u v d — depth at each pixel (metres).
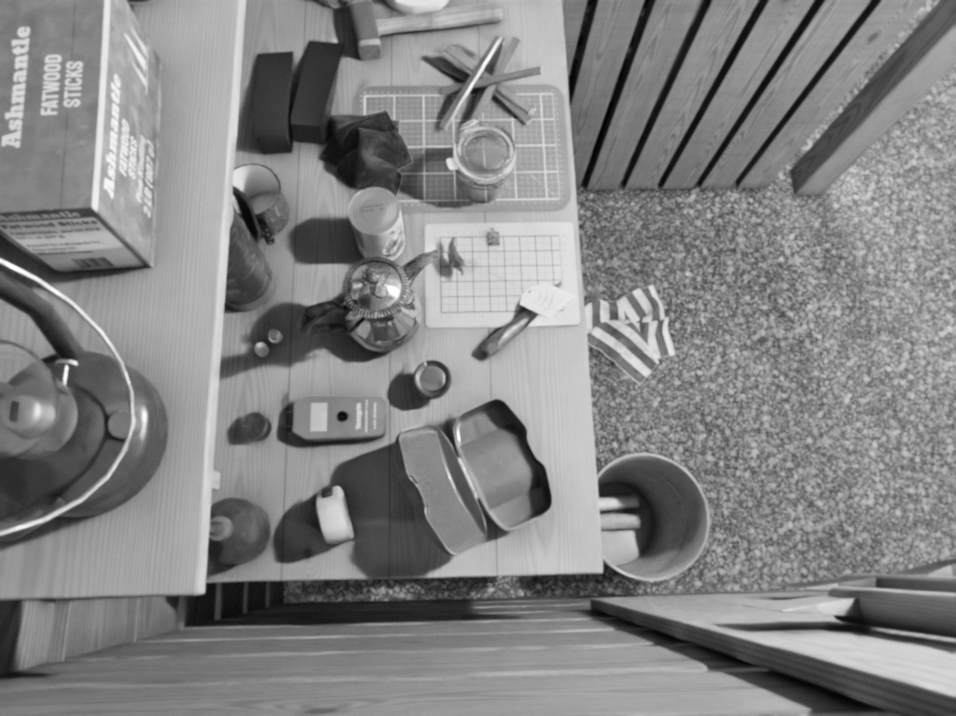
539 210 1.125
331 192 1.130
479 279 1.091
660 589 1.825
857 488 1.901
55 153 0.525
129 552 0.556
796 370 1.986
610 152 1.926
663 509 1.778
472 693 0.499
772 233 2.096
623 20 1.451
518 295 1.085
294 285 1.087
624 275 2.053
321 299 1.081
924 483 1.907
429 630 0.964
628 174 2.069
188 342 0.603
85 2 0.561
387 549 0.986
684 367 1.983
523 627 0.976
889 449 1.930
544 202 1.128
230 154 0.655
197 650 0.787
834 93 1.701
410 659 0.677
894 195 2.135
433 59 1.199
